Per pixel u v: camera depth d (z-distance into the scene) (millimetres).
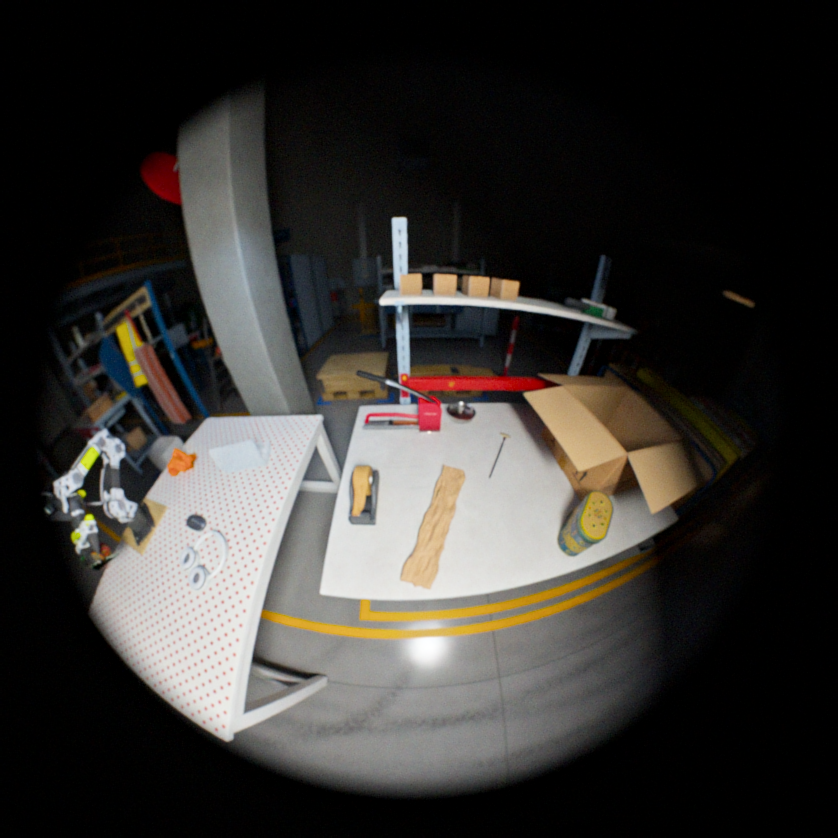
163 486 593
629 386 981
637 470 426
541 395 745
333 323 5169
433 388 1055
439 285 614
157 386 1079
